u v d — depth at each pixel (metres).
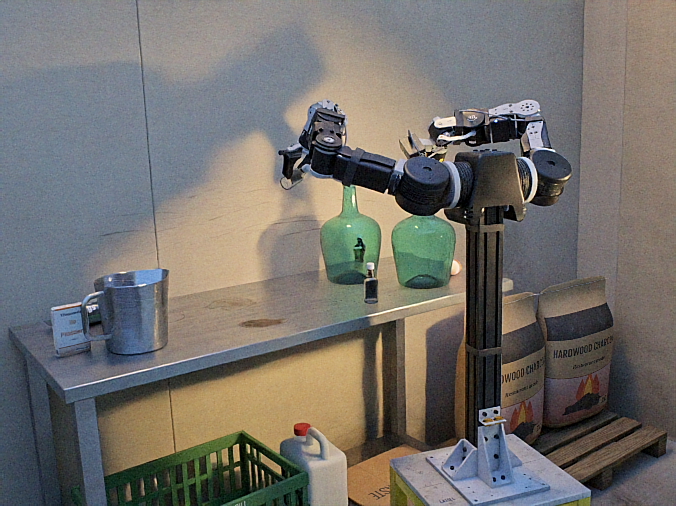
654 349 2.767
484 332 1.562
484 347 1.568
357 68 2.183
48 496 1.719
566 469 2.382
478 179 1.451
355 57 2.172
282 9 1.997
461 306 2.620
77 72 1.689
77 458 1.337
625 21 2.669
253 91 1.979
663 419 2.777
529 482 1.577
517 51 2.608
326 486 1.831
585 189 2.925
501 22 2.536
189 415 2.003
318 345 2.245
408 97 2.323
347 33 2.142
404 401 2.410
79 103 1.702
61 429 1.788
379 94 2.249
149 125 1.814
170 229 1.890
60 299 1.741
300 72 2.062
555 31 2.722
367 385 2.395
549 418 2.634
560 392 2.610
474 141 1.748
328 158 1.470
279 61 2.015
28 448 1.744
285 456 1.906
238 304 1.806
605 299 2.762
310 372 2.241
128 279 1.540
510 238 2.733
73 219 1.733
